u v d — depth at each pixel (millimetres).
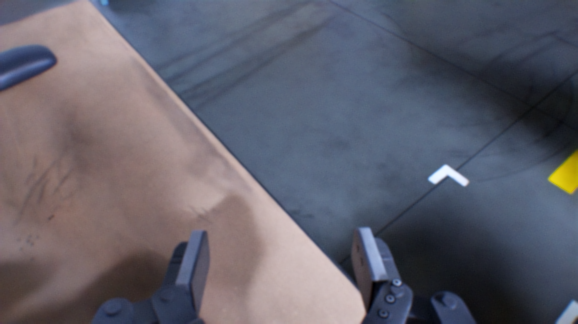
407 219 1122
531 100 1459
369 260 161
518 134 1339
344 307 250
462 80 1558
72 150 359
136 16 2042
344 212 1147
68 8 562
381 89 1537
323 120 1426
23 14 2123
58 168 344
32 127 383
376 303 139
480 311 934
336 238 1089
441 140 1333
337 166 1271
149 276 270
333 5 2036
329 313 248
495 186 1190
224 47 1794
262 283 263
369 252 166
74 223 303
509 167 1239
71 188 327
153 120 383
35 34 513
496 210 1130
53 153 357
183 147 355
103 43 488
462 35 1790
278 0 2100
